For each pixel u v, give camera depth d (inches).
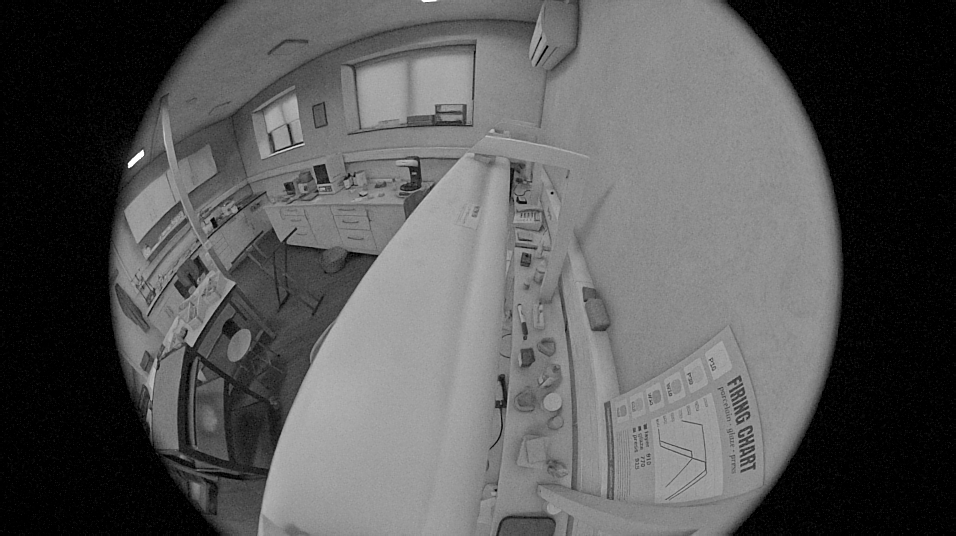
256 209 100.25
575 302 23.51
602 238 22.48
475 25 44.40
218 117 42.44
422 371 5.18
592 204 25.73
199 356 17.81
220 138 56.63
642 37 7.74
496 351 6.50
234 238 84.54
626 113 15.16
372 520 2.11
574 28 21.30
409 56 59.99
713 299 6.89
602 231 22.57
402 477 3.13
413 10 32.33
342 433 3.47
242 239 91.97
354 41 46.47
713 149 5.95
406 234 9.15
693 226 8.79
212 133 47.34
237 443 22.31
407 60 61.38
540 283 36.18
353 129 82.14
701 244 8.12
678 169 9.63
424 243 8.93
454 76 66.63
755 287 4.00
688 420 5.74
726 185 5.61
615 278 18.82
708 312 7.13
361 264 97.28
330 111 70.49
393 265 7.67
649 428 8.13
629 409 10.61
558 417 18.87
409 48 54.82
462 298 7.24
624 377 14.06
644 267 14.21
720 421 3.75
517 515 11.74
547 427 19.21
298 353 59.26
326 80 58.67
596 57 18.32
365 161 89.49
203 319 28.65
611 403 12.68
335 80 59.44
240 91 35.40
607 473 9.14
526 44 48.00
